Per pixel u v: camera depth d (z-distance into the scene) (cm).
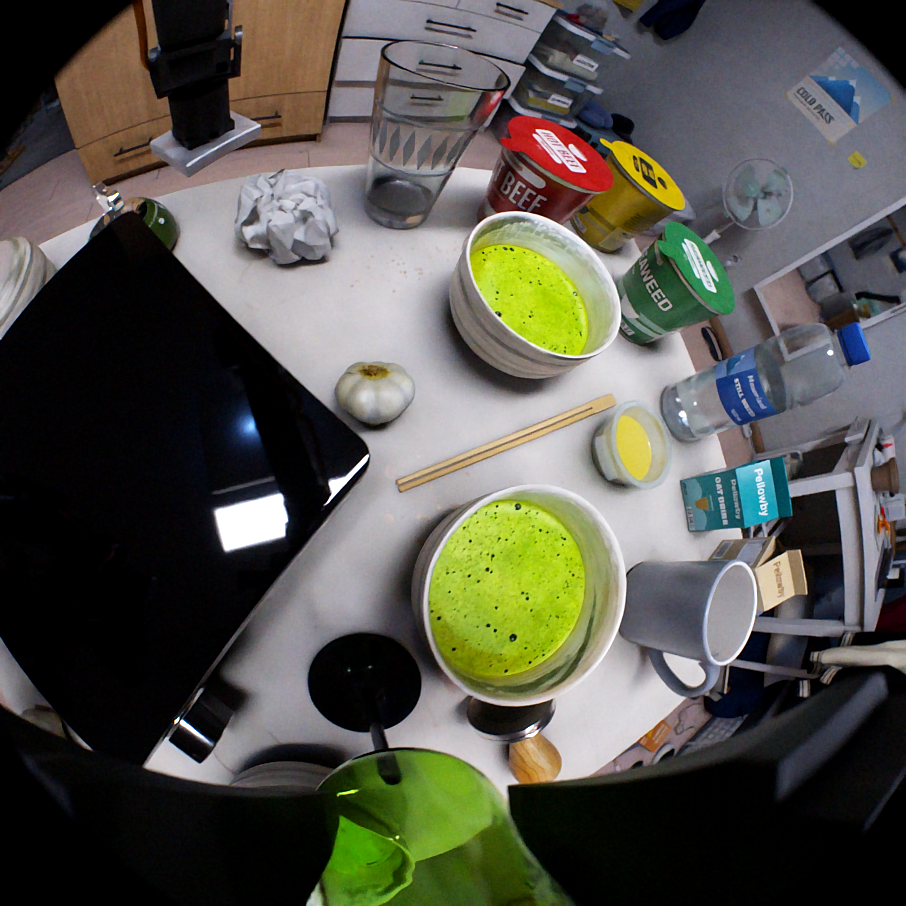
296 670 18.5
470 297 21.1
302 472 15.0
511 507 21.7
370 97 105.2
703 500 30.8
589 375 31.9
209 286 21.4
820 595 130.4
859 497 67.3
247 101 75.1
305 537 14.4
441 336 27.3
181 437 13.1
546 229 24.9
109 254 12.5
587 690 25.1
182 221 21.1
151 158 73.5
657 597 23.6
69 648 8.1
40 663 6.8
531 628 20.4
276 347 22.6
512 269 26.0
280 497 14.4
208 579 12.4
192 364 13.9
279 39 56.5
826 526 128.9
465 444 26.1
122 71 33.3
